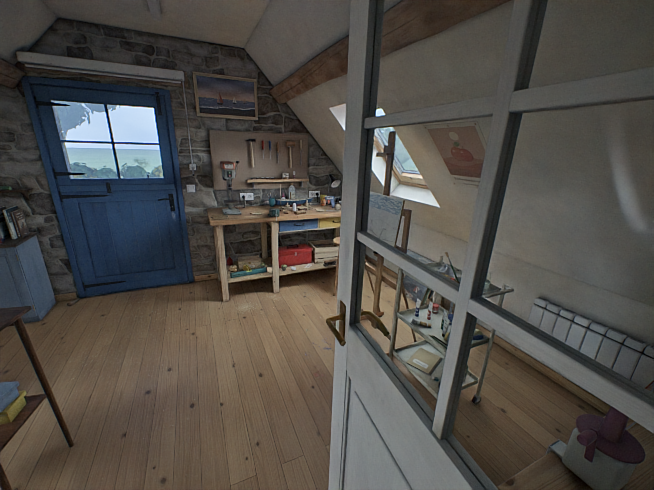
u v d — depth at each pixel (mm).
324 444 1592
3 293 2414
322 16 1721
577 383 314
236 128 3139
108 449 1530
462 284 453
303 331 2569
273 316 2783
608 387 288
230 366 2134
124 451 1523
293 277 3636
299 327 2624
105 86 2588
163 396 1862
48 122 2514
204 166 3120
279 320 2721
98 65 2454
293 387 1964
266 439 1609
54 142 2569
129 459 1485
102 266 3013
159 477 1409
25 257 2486
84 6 2148
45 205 2671
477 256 422
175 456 1506
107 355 2205
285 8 1923
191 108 2915
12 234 2445
